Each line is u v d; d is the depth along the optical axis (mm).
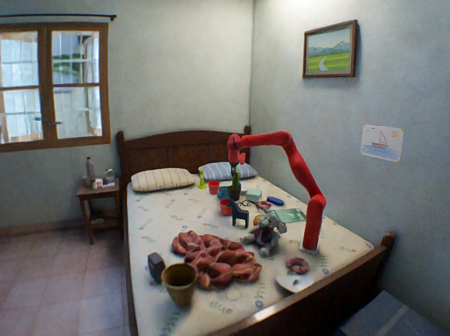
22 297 1088
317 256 1182
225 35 2338
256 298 895
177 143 2326
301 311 867
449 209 927
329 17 1504
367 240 1399
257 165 2670
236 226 1473
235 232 1405
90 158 1973
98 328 1047
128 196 1820
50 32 1521
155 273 905
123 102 2014
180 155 2388
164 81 2160
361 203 1440
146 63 2027
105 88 1899
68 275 1398
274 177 2374
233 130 2685
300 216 1618
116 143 2072
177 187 2005
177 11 2026
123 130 2078
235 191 1808
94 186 1758
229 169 2284
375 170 1331
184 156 2413
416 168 1088
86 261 1587
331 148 1655
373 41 1231
